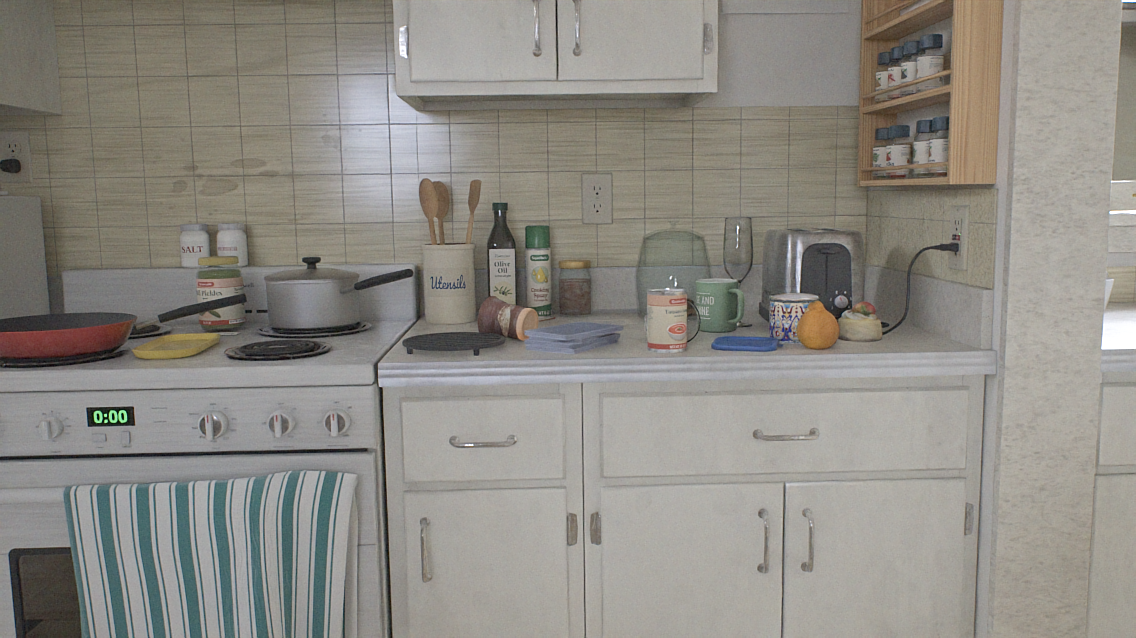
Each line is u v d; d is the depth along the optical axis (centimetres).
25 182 210.2
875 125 200.2
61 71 207.8
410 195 213.7
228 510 148.1
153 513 148.4
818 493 162.7
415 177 213.3
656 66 181.0
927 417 161.6
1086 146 151.7
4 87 186.5
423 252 203.2
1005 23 153.5
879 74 193.6
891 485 163.0
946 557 165.0
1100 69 150.2
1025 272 154.1
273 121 210.7
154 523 148.3
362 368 152.5
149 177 211.3
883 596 165.5
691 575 163.9
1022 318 155.0
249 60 208.8
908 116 194.1
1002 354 156.6
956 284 168.8
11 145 208.8
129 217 212.3
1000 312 157.0
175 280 206.4
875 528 163.9
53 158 210.1
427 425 158.9
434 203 197.9
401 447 159.9
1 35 185.8
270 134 211.0
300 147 211.6
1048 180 152.2
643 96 207.2
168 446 153.5
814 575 164.6
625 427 160.1
